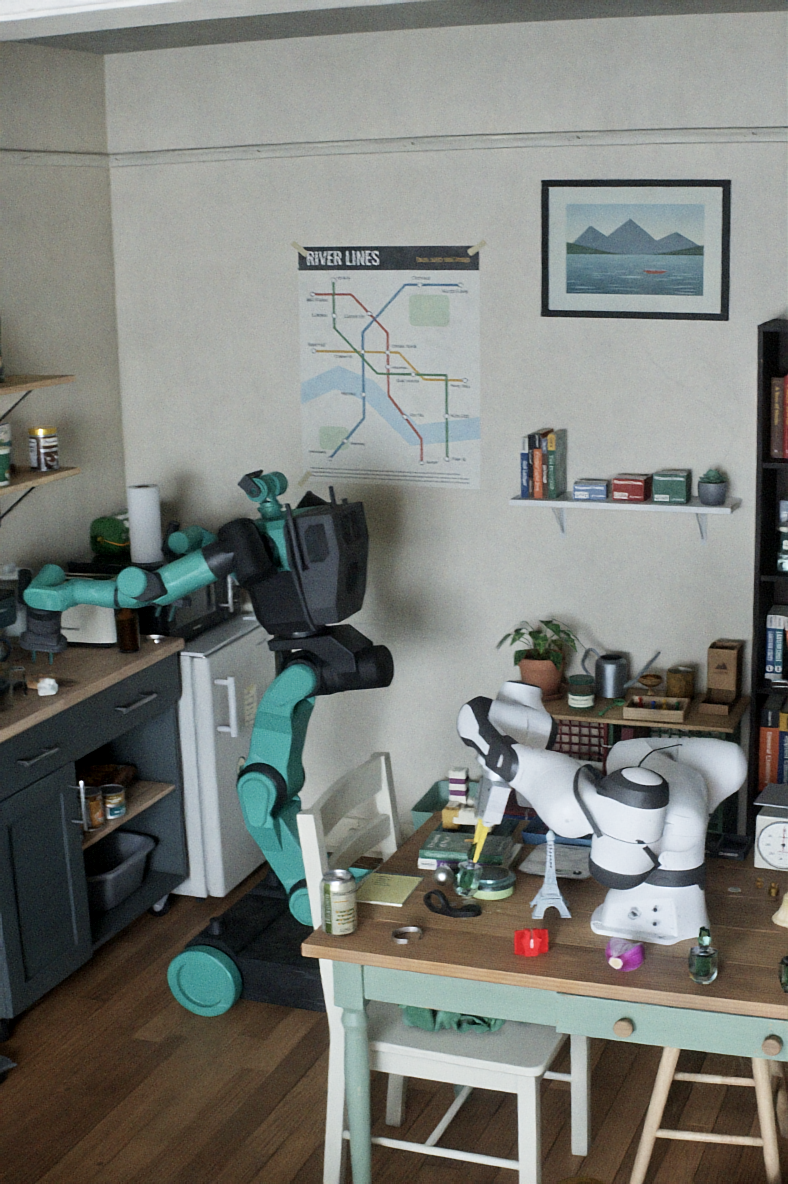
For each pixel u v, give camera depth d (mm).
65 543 5032
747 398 4578
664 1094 3308
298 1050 4028
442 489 4964
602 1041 4034
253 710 5039
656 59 4445
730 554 4698
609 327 4671
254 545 3884
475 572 4988
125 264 5167
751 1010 2727
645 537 4776
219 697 4807
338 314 4950
